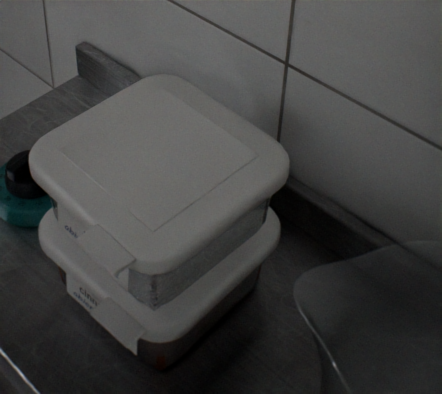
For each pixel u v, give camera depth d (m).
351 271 0.569
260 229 0.519
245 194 0.458
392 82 0.495
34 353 0.517
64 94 0.734
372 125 0.524
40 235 0.519
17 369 0.509
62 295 0.554
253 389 0.496
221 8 0.587
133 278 0.463
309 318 0.538
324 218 0.575
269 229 0.519
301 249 0.586
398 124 0.507
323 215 0.574
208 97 0.530
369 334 0.528
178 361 0.512
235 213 0.451
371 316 0.539
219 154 0.483
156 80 0.545
